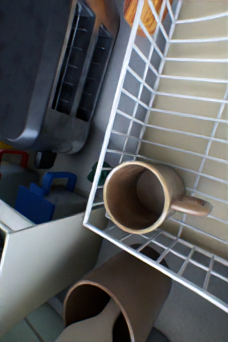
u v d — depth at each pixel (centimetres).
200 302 29.6
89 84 36.9
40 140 29.7
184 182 30.3
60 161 43.9
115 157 36.8
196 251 29.8
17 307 24.4
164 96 31.8
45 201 31.7
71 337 23.2
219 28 28.1
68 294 24.4
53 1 25.0
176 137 30.9
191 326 30.3
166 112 29.6
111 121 23.5
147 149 33.2
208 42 28.7
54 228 25.3
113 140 37.1
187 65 30.1
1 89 29.5
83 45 30.9
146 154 33.3
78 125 34.9
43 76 26.8
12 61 28.3
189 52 30.0
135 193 30.8
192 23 29.8
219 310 28.5
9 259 21.0
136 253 21.8
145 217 27.2
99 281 22.6
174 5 31.6
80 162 41.1
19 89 28.0
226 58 27.6
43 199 32.0
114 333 27.3
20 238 21.3
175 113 28.9
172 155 31.2
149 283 25.8
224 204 27.6
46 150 35.4
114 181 25.2
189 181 29.9
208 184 28.6
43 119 28.5
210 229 28.5
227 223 25.6
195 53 29.5
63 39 26.5
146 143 33.3
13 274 22.1
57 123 30.9
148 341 30.6
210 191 28.5
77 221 28.9
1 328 23.6
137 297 22.9
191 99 29.8
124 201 27.5
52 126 30.3
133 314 21.1
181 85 30.5
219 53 28.0
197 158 29.4
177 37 30.8
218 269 28.4
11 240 20.4
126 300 21.6
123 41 36.0
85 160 40.4
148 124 31.1
